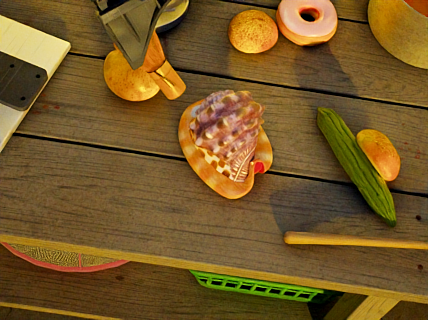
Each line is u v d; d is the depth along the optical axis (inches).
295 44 40.83
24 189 34.37
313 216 35.26
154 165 35.80
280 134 37.58
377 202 34.93
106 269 51.13
